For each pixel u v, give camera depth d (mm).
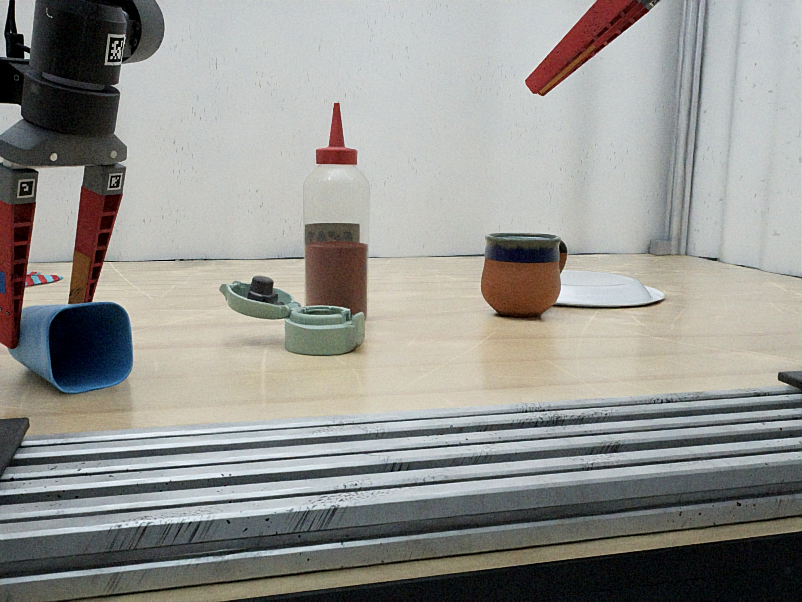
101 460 375
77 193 1267
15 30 601
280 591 323
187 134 1291
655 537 375
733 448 406
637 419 464
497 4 1387
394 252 1397
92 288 657
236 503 332
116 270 1187
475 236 1453
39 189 1241
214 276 1146
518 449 400
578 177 1474
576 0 1407
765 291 1098
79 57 540
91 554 312
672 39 1472
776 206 1278
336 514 334
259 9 1275
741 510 387
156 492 341
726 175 1421
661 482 372
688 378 651
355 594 329
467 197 1430
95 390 590
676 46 1480
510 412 463
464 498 348
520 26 1403
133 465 371
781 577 399
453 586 340
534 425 448
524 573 348
